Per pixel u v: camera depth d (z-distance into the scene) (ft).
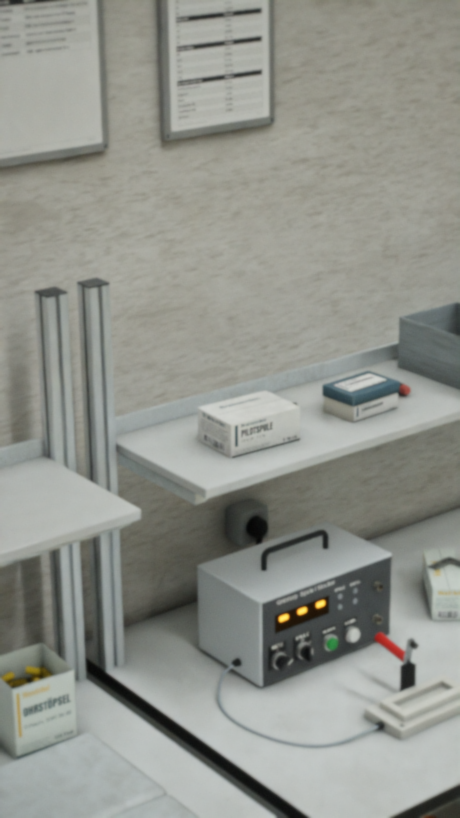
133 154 9.193
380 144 10.291
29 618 9.639
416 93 10.357
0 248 8.841
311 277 10.245
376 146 10.275
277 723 9.026
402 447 11.163
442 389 9.904
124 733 8.952
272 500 10.564
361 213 10.353
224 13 9.255
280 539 9.901
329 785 8.466
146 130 9.202
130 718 9.094
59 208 8.997
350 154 10.163
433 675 9.488
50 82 8.701
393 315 10.769
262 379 9.823
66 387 8.855
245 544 10.312
